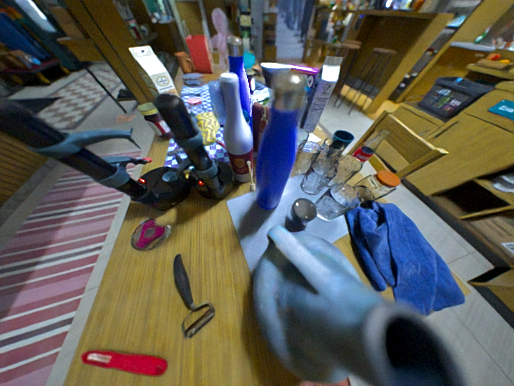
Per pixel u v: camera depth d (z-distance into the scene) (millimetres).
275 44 4242
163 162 470
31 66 2508
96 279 851
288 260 186
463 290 282
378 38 2169
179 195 354
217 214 361
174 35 2539
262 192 276
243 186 421
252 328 235
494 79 1063
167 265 286
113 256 292
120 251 299
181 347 219
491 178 971
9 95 2273
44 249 935
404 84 2599
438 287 259
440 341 72
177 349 218
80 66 3182
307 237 222
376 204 358
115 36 1462
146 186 336
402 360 88
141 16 2088
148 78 420
